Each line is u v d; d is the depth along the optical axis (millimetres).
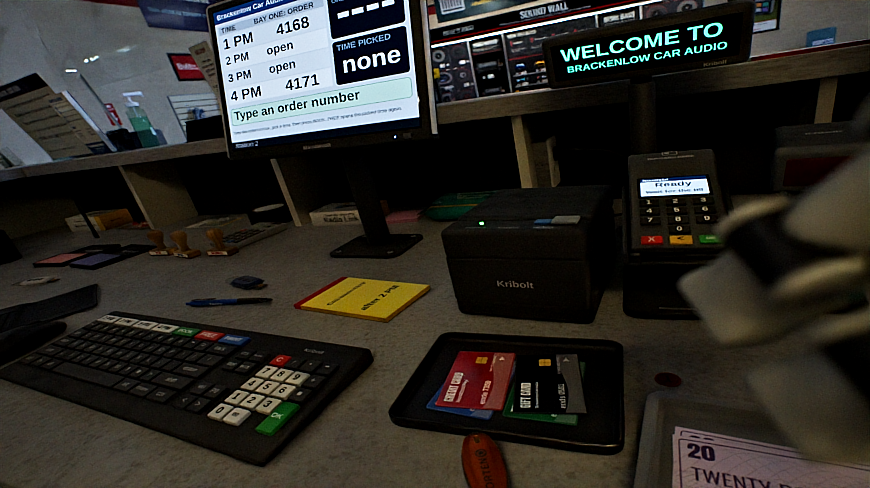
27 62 3740
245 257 896
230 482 328
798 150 364
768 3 5713
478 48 7056
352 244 850
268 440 351
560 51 595
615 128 870
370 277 690
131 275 892
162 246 1006
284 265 809
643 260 418
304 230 1039
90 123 1231
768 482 261
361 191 778
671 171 465
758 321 84
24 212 1577
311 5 650
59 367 515
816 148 358
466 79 7363
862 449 68
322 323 561
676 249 396
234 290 722
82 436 408
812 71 571
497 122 959
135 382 457
